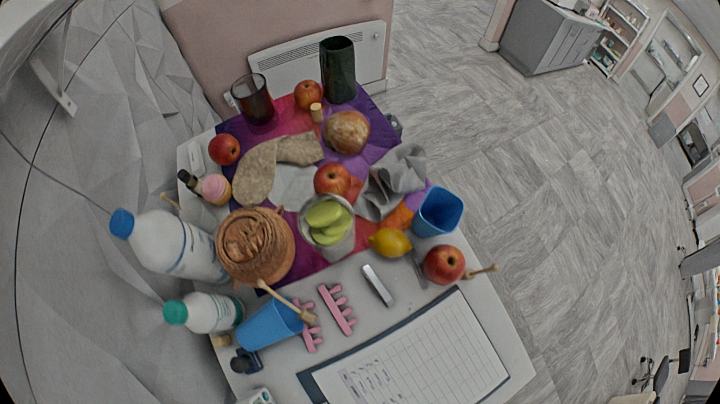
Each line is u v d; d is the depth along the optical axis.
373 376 0.310
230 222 0.318
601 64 2.437
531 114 1.740
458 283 0.381
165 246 0.216
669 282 0.931
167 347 0.247
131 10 0.352
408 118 1.643
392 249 0.366
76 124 0.190
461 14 2.586
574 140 1.646
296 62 1.134
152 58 0.502
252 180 0.452
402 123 1.621
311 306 0.356
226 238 0.306
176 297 0.331
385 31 1.199
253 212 0.325
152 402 0.142
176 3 0.597
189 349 0.293
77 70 0.184
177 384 0.222
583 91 2.049
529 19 1.554
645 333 0.793
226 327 0.291
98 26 0.217
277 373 0.310
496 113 1.710
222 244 0.303
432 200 0.386
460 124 1.636
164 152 0.501
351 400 0.291
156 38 0.527
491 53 2.139
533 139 1.611
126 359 0.149
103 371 0.104
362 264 0.397
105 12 0.231
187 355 0.281
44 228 0.102
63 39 0.087
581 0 1.151
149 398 0.142
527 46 1.760
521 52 1.867
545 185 1.430
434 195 0.371
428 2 2.706
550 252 1.218
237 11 0.798
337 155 0.488
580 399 0.721
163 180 0.470
